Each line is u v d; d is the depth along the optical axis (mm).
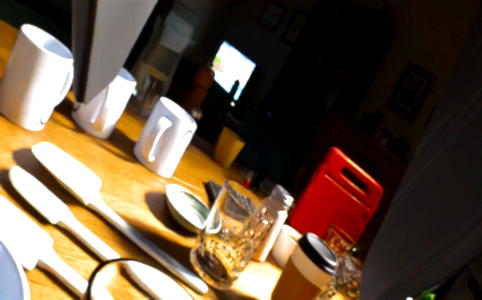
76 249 336
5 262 149
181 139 628
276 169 3021
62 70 443
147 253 418
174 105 679
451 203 55
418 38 2799
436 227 56
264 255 613
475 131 58
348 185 937
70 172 412
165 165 632
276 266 655
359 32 3004
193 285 419
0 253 150
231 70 4207
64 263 308
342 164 917
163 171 635
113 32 65
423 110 2605
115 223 408
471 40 74
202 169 839
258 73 4209
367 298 66
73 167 423
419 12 2853
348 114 3032
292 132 3300
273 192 609
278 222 602
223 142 959
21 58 409
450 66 2524
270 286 568
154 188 579
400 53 2894
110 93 538
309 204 929
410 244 61
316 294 469
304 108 3496
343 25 3286
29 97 423
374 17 2915
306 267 460
